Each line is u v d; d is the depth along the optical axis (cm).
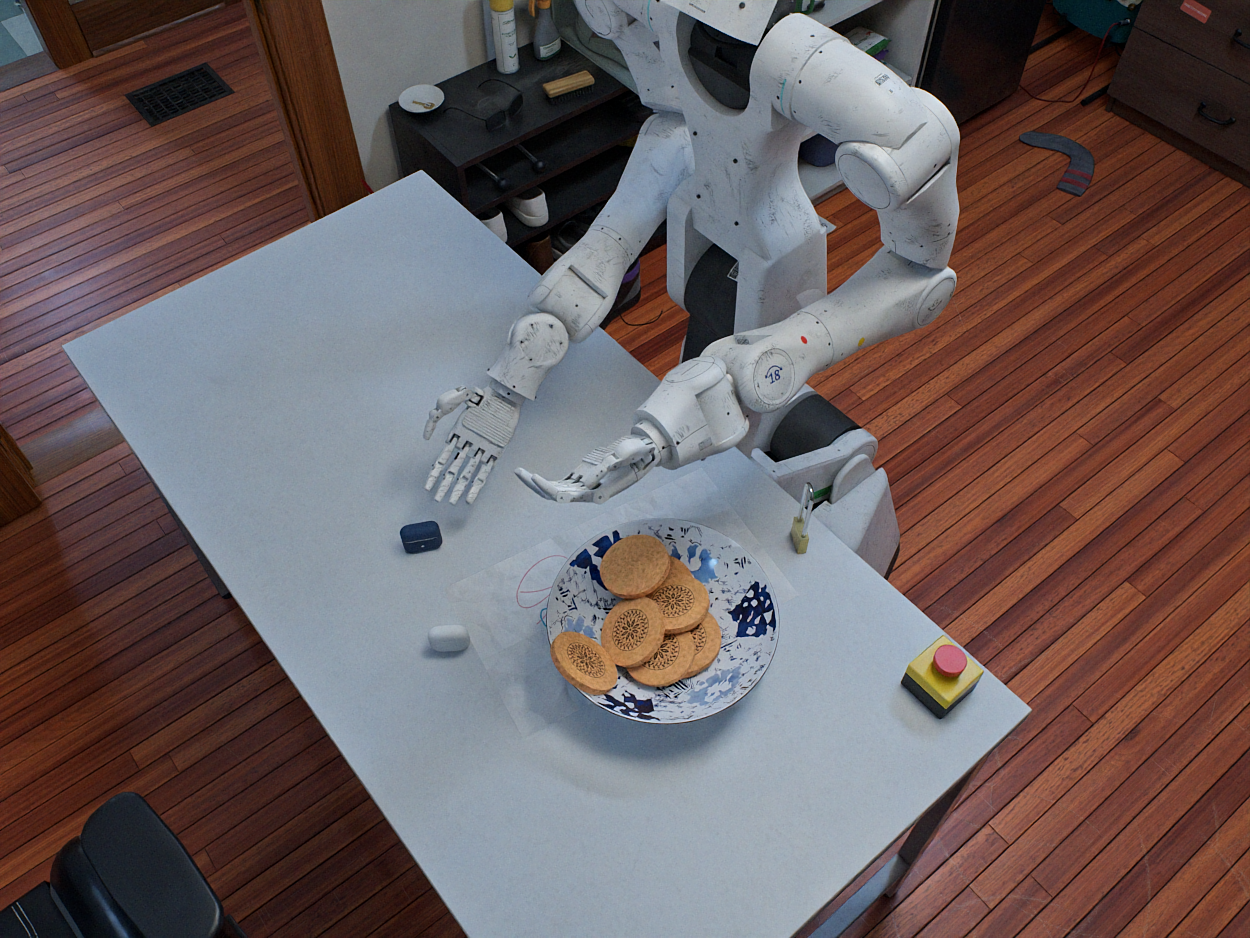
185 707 230.4
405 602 150.8
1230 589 242.4
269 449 167.7
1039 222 317.4
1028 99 353.5
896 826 130.7
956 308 297.0
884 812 131.8
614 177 285.2
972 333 291.2
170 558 253.1
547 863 128.9
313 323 183.9
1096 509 256.1
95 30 374.1
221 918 137.8
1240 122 311.5
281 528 158.7
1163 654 233.2
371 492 162.3
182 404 173.6
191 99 362.9
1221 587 242.8
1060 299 298.2
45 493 265.2
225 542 157.4
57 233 323.3
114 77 371.6
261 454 167.1
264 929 203.0
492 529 157.9
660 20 128.9
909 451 267.6
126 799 146.8
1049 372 282.3
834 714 139.5
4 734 227.5
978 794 215.7
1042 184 327.7
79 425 277.4
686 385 119.7
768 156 133.8
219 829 214.5
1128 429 270.4
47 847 213.0
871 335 134.1
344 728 139.7
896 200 116.6
